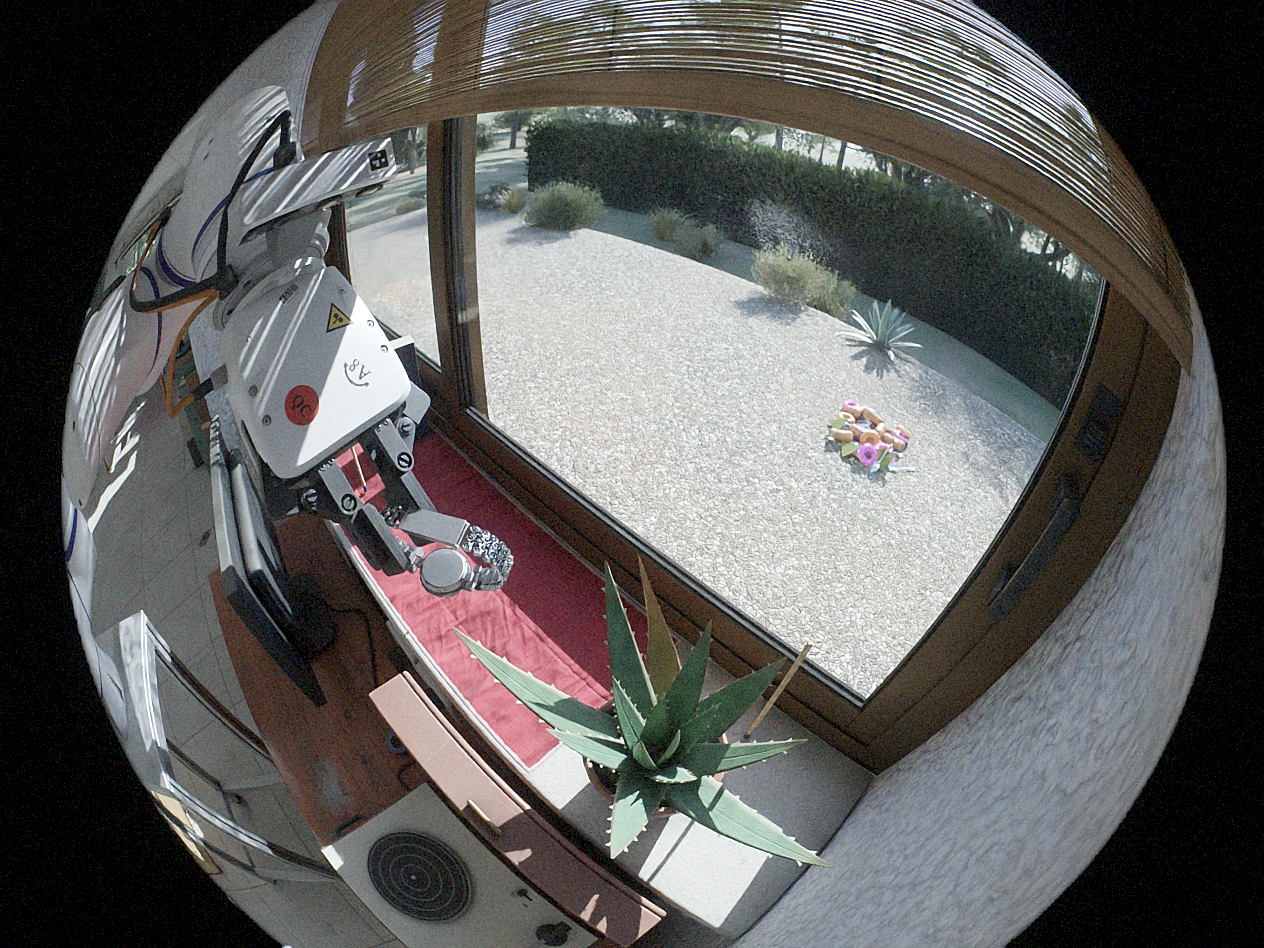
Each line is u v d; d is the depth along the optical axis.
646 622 0.601
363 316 0.241
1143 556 0.137
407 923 0.400
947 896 0.120
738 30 0.158
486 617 0.584
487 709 0.497
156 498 1.735
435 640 0.551
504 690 0.517
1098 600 0.184
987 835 0.141
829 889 0.276
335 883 0.790
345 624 0.865
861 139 0.158
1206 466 0.063
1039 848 0.082
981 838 0.145
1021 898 0.057
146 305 0.121
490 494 0.736
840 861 0.319
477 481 0.754
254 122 0.140
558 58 0.233
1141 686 0.083
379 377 0.244
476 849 0.537
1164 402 0.128
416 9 0.265
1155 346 0.121
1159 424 0.137
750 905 0.346
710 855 0.393
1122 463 0.173
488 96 0.284
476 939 0.411
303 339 0.207
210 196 0.140
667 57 0.192
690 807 0.341
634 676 0.406
